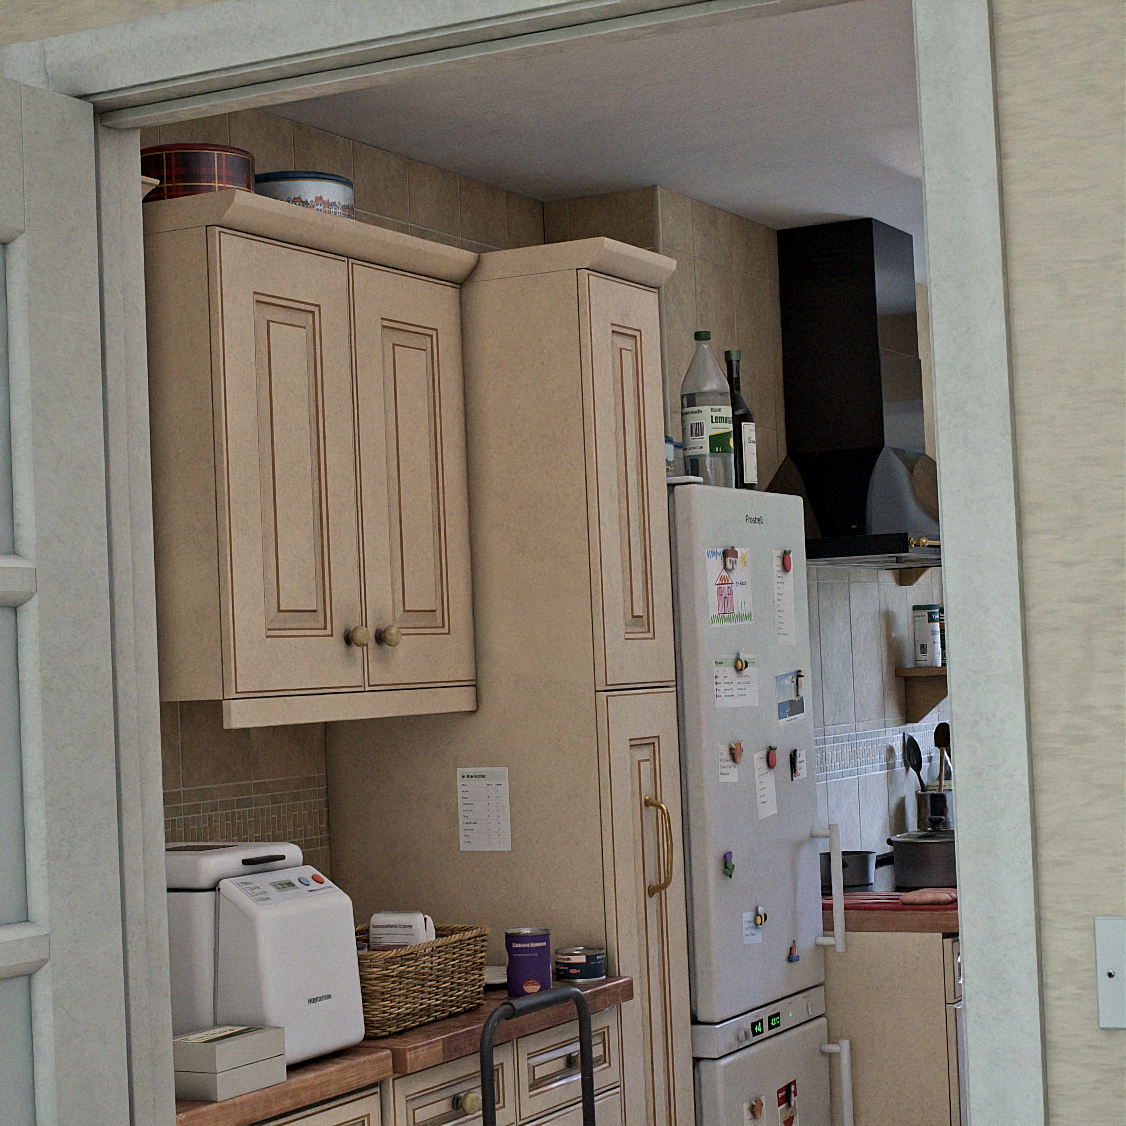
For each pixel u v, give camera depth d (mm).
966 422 1834
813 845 4841
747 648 4594
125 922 2270
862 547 5242
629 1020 4112
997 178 1826
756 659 4630
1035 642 1820
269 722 3641
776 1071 4605
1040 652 1818
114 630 2281
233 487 3585
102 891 2192
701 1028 4394
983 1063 1821
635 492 4256
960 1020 4835
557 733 4141
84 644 2190
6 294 2144
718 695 4458
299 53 2137
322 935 3313
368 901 4315
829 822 5825
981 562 1824
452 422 4186
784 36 3937
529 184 5071
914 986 4846
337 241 3853
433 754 4257
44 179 2176
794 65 4136
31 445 2140
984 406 1824
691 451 4743
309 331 3815
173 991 3247
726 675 4497
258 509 3641
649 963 4197
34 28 2289
